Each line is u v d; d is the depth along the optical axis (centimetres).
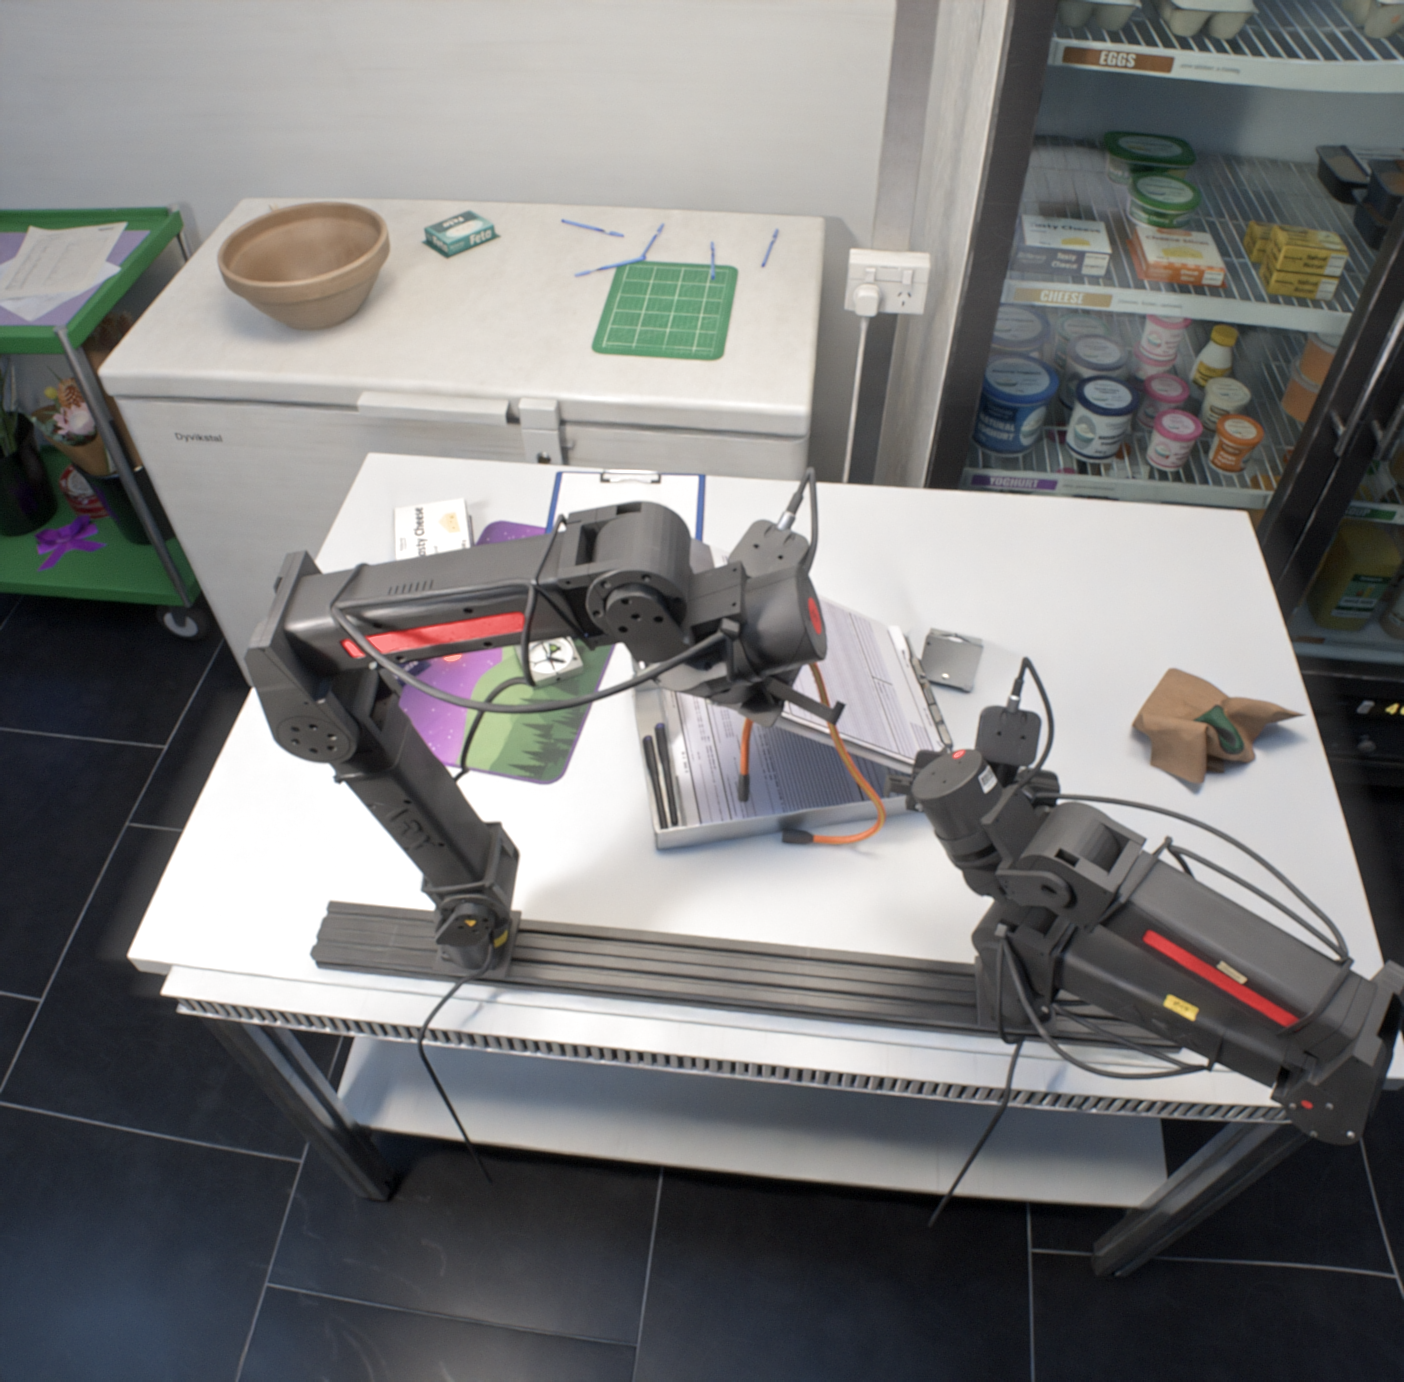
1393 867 209.3
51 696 241.4
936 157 191.9
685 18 188.8
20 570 243.9
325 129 211.4
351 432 178.9
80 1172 173.1
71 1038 188.7
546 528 144.4
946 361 157.6
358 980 102.8
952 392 154.7
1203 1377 152.5
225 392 175.0
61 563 245.1
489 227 197.5
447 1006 101.4
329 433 179.6
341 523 145.6
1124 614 133.5
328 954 101.3
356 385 171.2
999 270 140.1
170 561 228.5
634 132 206.0
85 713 238.1
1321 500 160.4
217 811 115.5
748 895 108.4
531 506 147.7
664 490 149.2
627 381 169.6
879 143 202.0
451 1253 166.5
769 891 108.6
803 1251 166.5
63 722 236.5
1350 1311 157.8
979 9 142.2
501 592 63.1
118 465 208.1
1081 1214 169.1
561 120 205.7
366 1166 159.7
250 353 176.0
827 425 251.6
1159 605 134.4
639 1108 158.0
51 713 238.2
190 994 102.1
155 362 175.1
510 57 197.4
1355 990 70.6
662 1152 153.9
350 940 102.2
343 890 109.2
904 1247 166.6
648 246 196.2
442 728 122.4
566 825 114.0
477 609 63.9
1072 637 131.0
